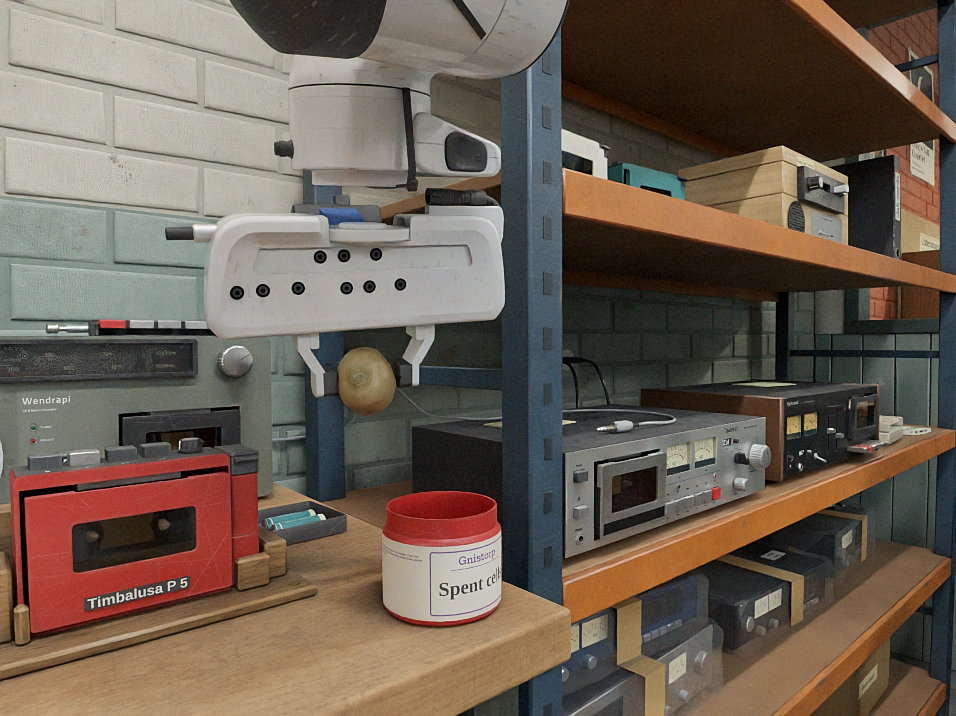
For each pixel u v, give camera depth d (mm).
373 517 806
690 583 927
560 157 571
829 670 1028
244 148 879
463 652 353
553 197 566
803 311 2116
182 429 634
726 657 1078
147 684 317
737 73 1206
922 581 1402
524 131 549
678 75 1218
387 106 353
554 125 565
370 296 404
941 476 1563
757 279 1477
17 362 554
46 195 728
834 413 1072
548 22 311
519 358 560
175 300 824
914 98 1280
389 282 407
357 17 245
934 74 3158
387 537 399
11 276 708
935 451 1418
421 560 382
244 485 429
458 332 1140
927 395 1911
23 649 335
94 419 593
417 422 1080
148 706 297
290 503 684
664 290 1477
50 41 725
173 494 391
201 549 402
